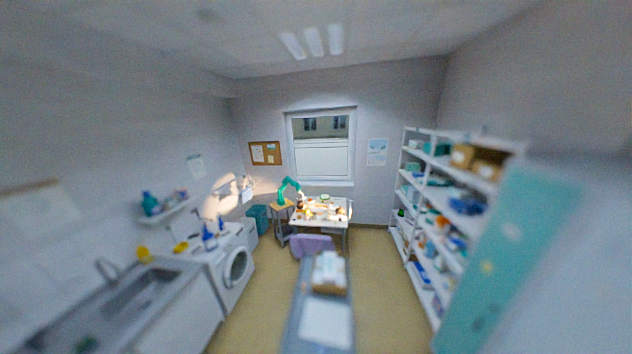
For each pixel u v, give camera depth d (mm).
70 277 1060
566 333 569
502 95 1281
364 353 1440
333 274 1178
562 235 582
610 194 480
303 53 1651
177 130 1758
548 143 996
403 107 2187
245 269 2011
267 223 3191
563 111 931
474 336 951
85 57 997
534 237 665
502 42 1285
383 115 2266
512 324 746
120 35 1121
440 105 2068
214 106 2274
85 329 971
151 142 1516
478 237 931
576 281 547
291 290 2012
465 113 1656
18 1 788
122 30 1067
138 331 948
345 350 891
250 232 2558
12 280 871
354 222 3043
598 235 501
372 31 1280
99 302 1123
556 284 597
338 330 976
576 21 883
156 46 1302
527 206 692
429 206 1977
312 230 3069
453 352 1122
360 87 2184
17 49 786
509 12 1139
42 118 959
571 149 897
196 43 1295
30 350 894
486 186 979
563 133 930
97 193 1180
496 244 825
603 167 591
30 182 924
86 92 1124
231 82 2339
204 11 931
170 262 1419
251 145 2785
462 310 1045
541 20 1037
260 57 1656
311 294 1186
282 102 2434
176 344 1210
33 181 933
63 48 917
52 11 860
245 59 1684
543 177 638
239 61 1728
